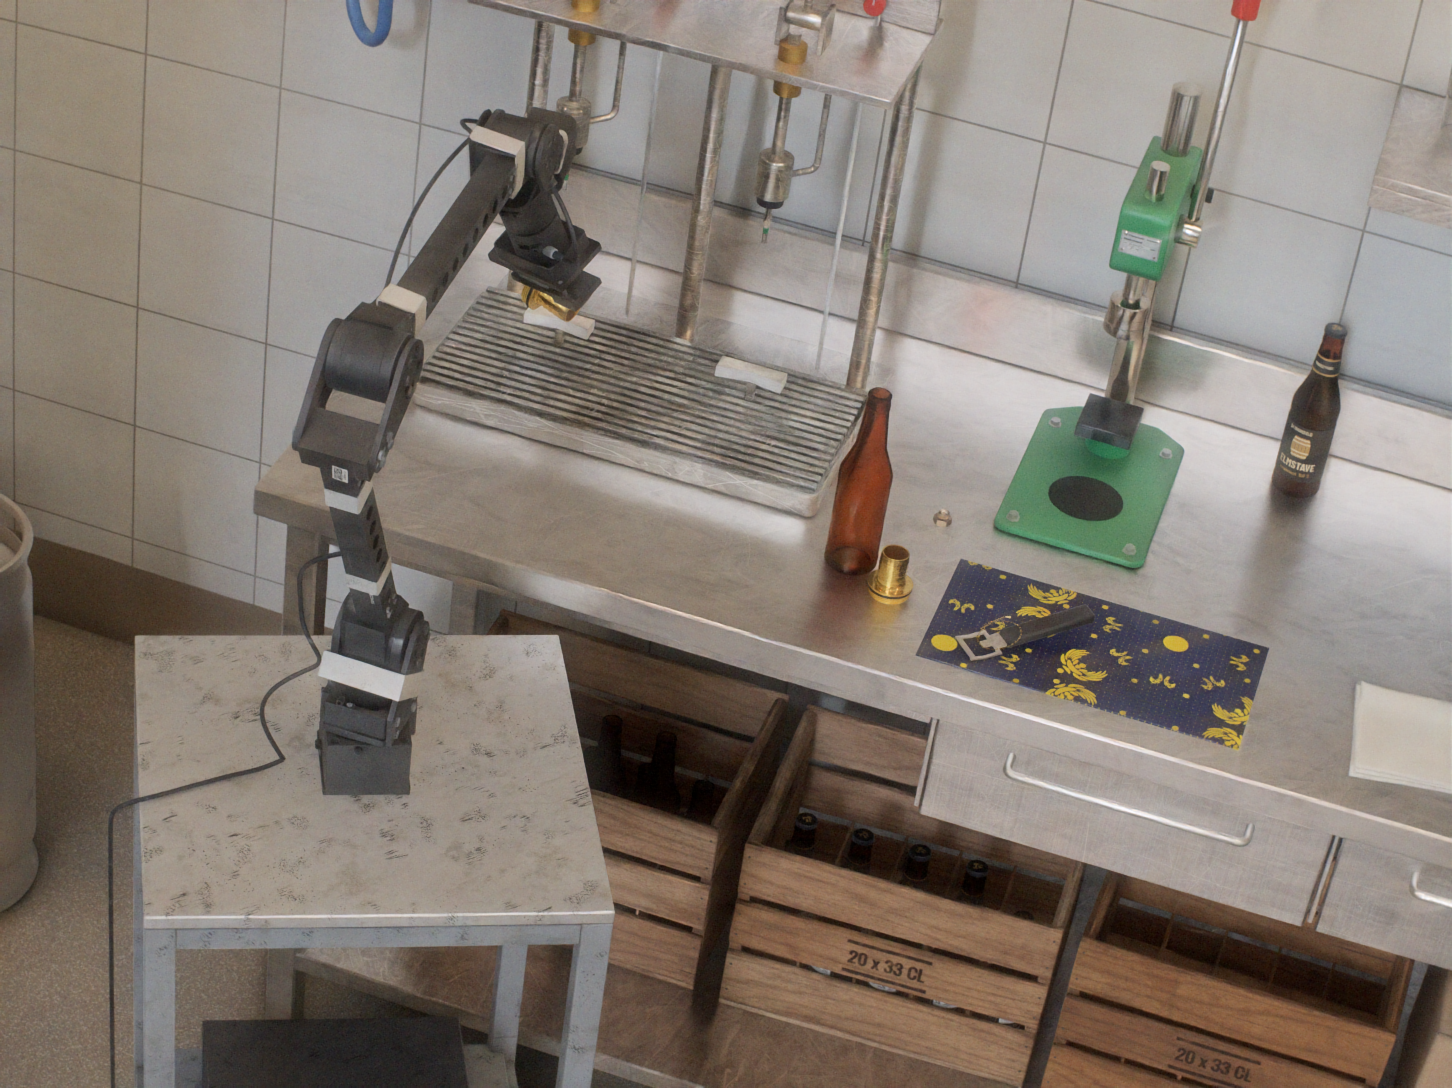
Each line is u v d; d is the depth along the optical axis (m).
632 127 3.921
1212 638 3.474
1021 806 3.424
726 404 3.672
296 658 3.350
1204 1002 3.706
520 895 3.089
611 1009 3.913
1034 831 3.437
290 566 3.579
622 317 3.855
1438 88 3.545
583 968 3.126
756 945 3.874
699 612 3.404
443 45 3.943
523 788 3.222
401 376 2.825
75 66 4.138
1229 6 3.577
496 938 3.085
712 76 3.605
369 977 3.906
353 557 2.987
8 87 4.192
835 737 4.034
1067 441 3.753
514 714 3.318
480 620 4.348
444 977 3.923
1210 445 3.804
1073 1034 3.802
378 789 3.181
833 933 3.828
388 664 3.132
